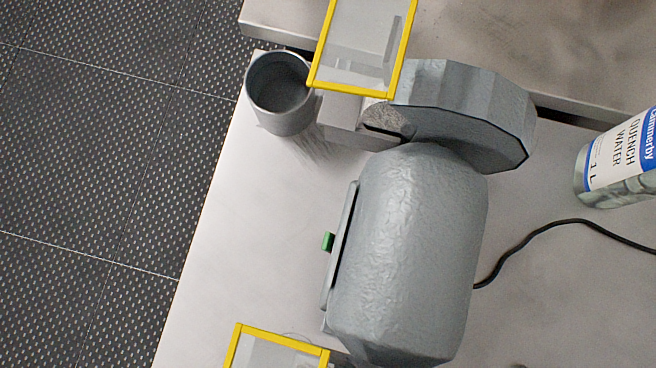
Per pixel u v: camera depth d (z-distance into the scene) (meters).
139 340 1.400
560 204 0.585
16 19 1.634
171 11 1.635
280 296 0.564
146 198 1.492
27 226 1.477
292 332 0.555
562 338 0.551
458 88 0.382
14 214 1.486
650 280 0.564
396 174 0.402
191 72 1.584
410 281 0.374
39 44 1.612
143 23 1.626
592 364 0.544
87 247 1.461
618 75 0.577
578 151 0.599
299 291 0.565
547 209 0.584
